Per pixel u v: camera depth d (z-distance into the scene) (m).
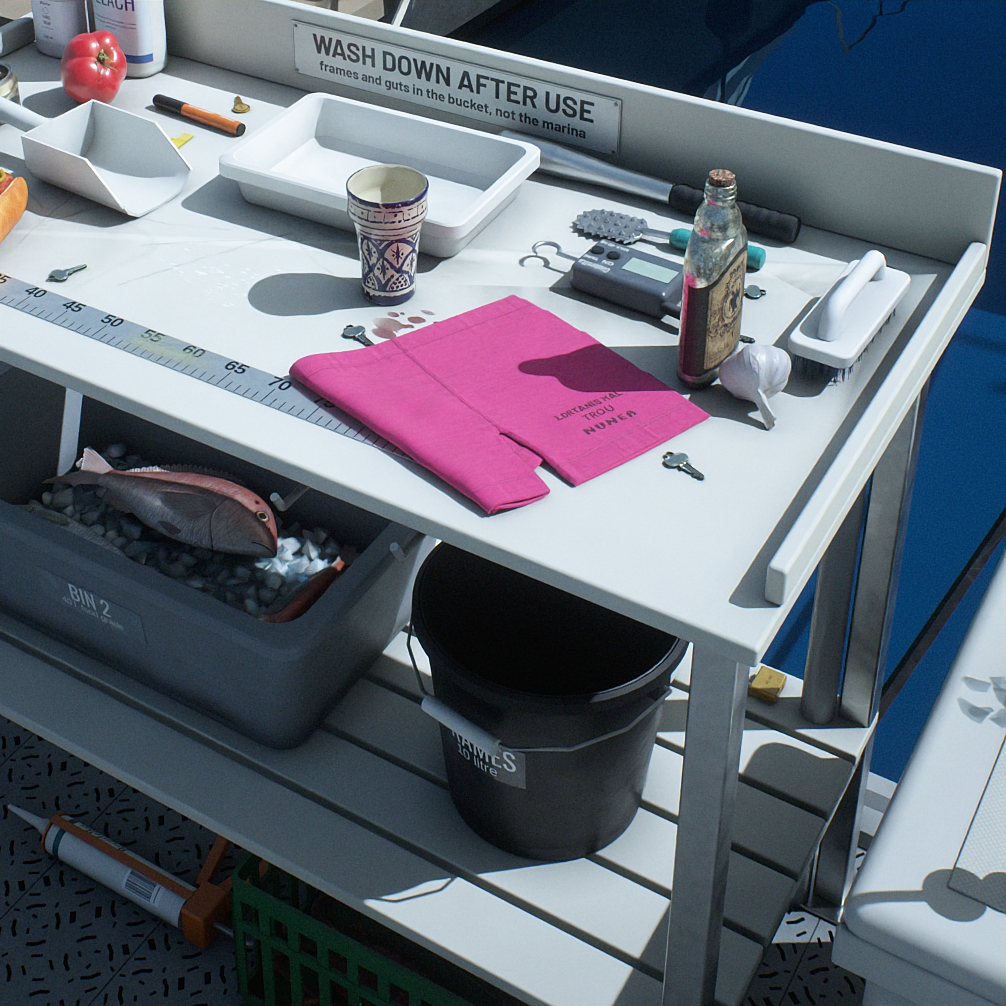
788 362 1.462
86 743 1.909
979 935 1.328
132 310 1.638
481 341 1.572
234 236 1.762
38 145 1.819
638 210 1.797
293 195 1.756
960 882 1.368
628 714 1.654
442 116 1.970
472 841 1.780
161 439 2.297
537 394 1.495
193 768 1.874
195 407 1.495
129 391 1.518
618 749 1.678
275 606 1.973
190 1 2.120
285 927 1.997
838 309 1.494
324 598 1.795
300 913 1.799
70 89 2.009
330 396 1.484
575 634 1.896
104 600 1.927
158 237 1.763
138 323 1.617
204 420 1.478
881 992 1.405
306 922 1.793
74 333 1.604
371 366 1.537
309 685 1.848
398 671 2.000
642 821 1.800
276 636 1.746
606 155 1.864
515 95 1.897
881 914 1.350
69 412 2.291
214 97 2.063
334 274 1.691
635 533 1.336
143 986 1.970
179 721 1.937
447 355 1.552
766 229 1.729
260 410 1.489
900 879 1.375
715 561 1.305
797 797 1.825
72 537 1.889
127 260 1.722
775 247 1.724
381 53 1.980
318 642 1.760
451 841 1.781
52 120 1.864
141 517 2.144
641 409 1.473
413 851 1.786
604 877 1.738
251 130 1.981
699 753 1.365
